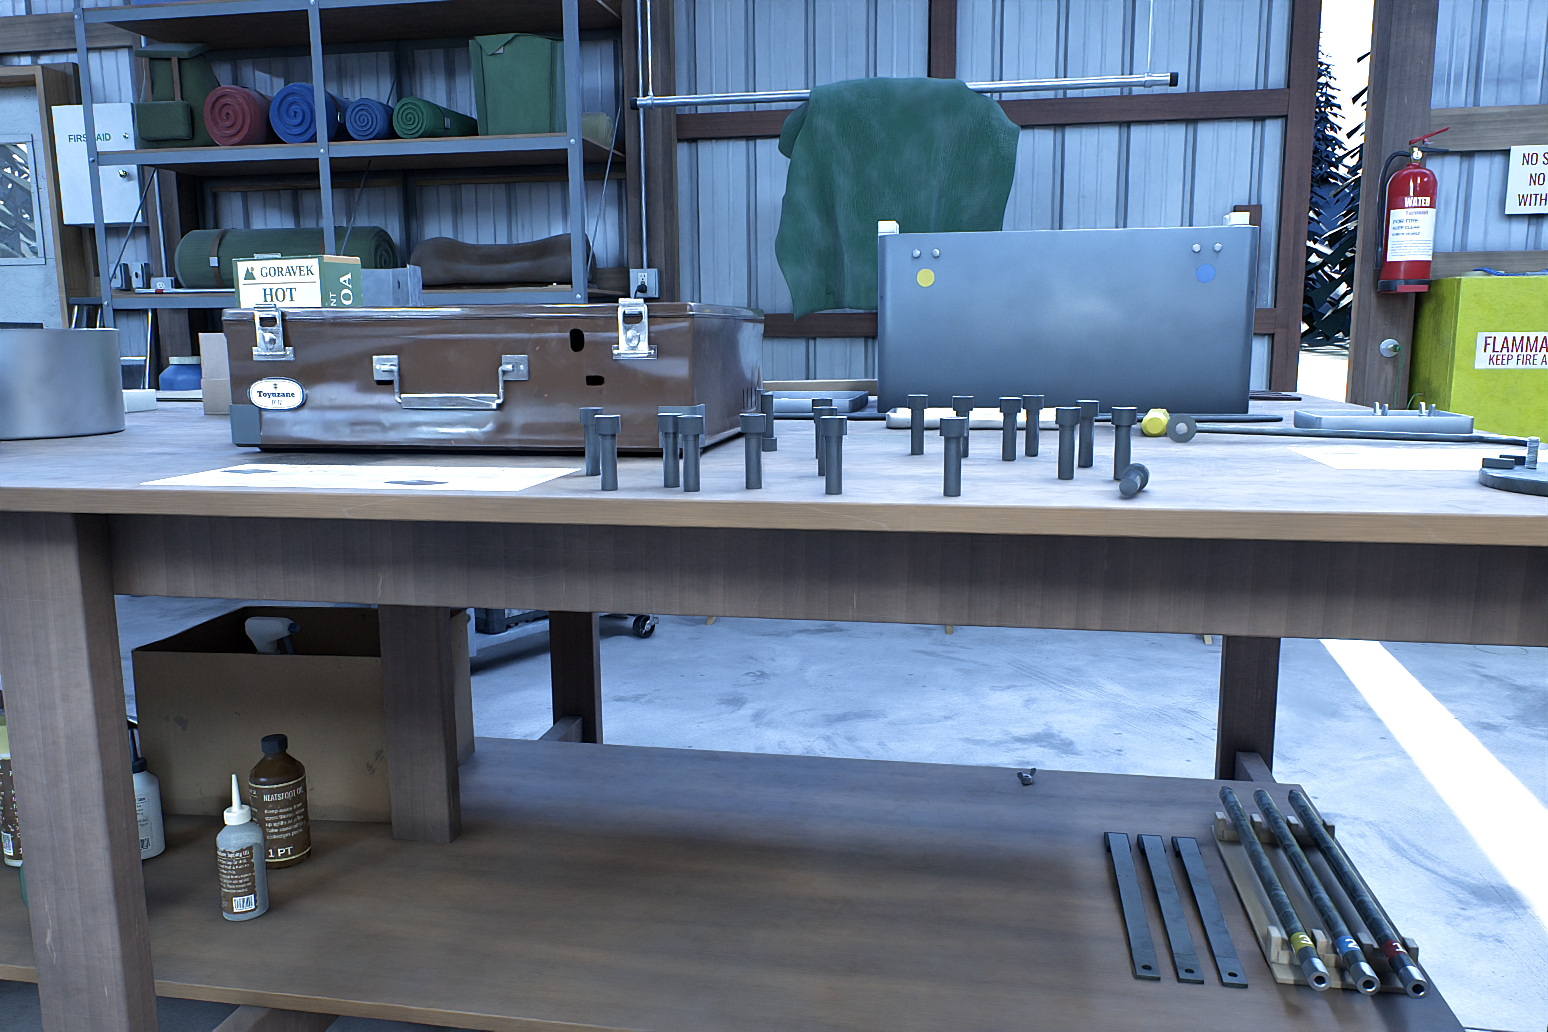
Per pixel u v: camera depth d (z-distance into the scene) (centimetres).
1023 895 146.6
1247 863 153.1
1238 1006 122.3
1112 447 109.3
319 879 152.4
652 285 428.1
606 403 102.5
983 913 142.2
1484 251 394.4
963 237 145.2
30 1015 169.1
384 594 94.8
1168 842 161.4
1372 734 281.4
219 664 168.8
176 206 462.7
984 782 183.4
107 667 98.6
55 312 497.3
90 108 411.3
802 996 124.7
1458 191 397.4
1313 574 81.6
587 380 135.5
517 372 103.2
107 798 99.0
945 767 189.8
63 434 128.1
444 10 408.3
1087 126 421.2
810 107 368.7
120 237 488.9
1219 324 141.5
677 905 144.8
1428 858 215.5
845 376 451.6
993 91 365.1
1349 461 95.8
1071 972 129.0
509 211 458.2
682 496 78.9
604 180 409.4
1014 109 421.1
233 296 413.6
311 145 399.3
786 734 284.6
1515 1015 166.2
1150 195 421.2
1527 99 388.0
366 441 107.0
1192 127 416.7
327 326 105.9
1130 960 131.3
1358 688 317.3
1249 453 103.1
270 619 175.2
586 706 222.3
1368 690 315.5
